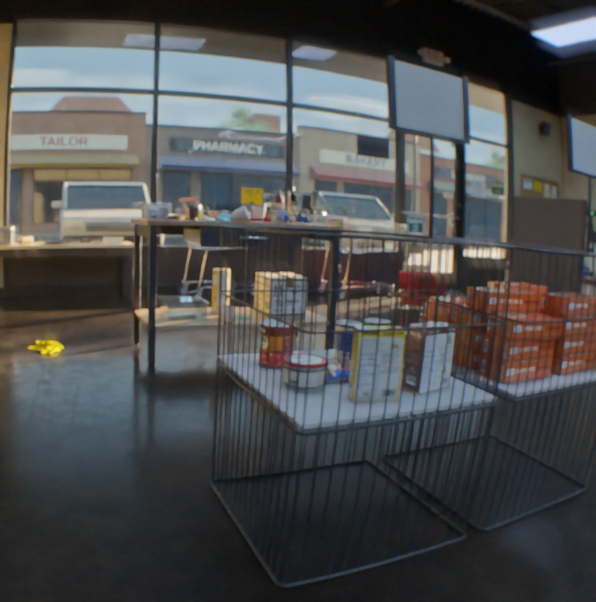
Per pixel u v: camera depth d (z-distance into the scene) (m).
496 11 5.119
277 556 1.296
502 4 5.829
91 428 2.150
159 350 3.451
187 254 5.917
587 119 6.351
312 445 2.008
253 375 1.332
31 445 1.953
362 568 1.203
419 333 1.247
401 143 6.275
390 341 1.194
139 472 1.780
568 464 1.652
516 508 1.409
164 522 1.468
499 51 6.433
